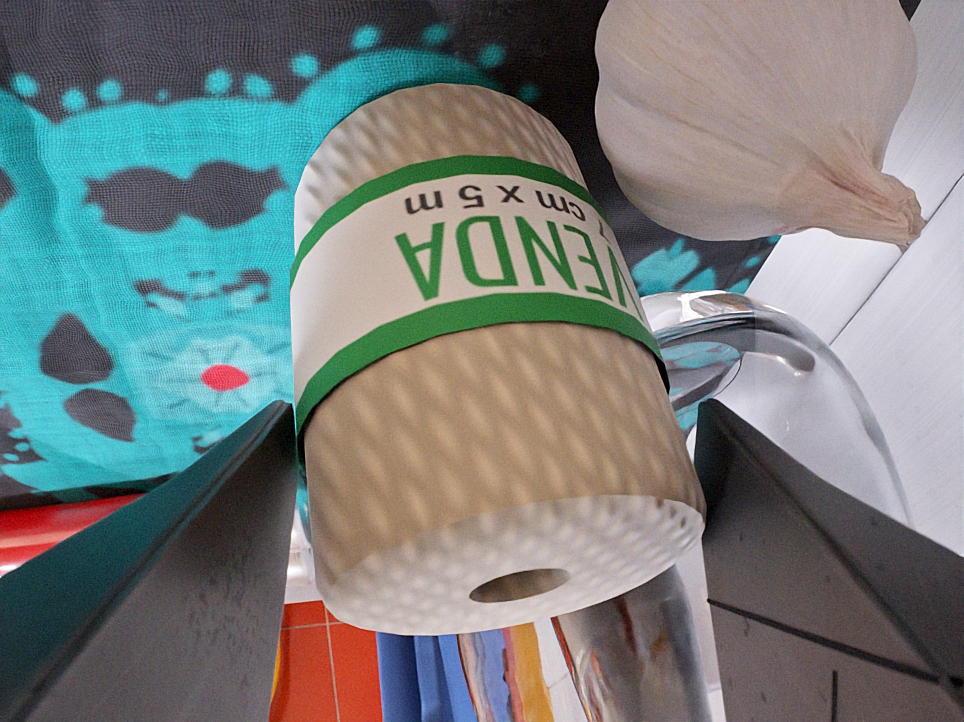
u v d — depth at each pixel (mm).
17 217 117
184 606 67
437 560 79
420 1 103
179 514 69
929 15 120
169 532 66
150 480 205
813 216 89
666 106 88
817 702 63
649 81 87
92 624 52
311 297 100
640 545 90
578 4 108
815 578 65
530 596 100
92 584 57
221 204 127
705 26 81
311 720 1556
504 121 110
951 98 139
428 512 75
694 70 84
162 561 63
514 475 74
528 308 86
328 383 90
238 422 188
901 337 187
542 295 88
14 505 203
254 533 86
